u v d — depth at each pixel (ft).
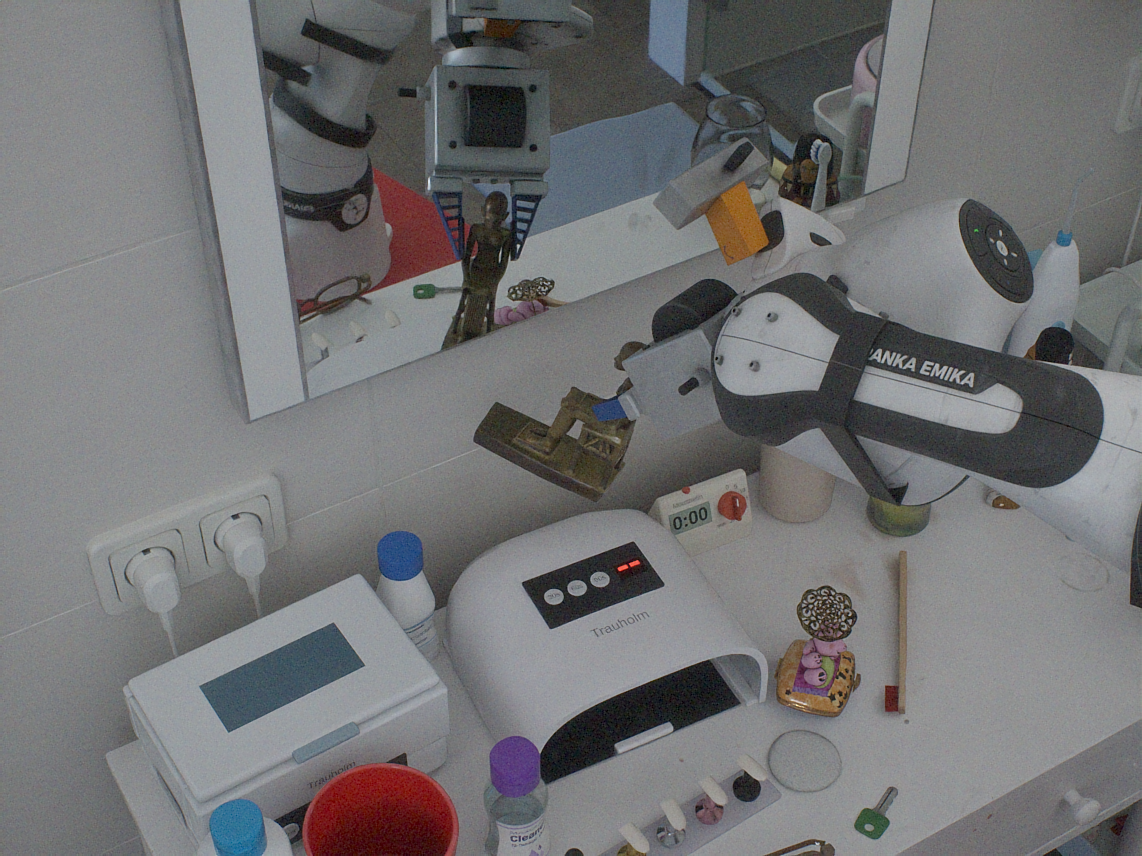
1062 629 4.717
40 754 4.504
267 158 3.616
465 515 4.816
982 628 4.718
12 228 3.516
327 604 4.285
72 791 4.658
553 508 5.004
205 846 3.703
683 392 3.692
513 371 4.561
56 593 4.189
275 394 4.031
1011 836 4.642
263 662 4.148
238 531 4.267
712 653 4.259
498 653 4.323
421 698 4.127
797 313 3.122
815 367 3.058
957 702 4.533
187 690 4.087
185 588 4.411
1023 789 4.377
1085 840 6.392
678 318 3.829
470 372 4.477
